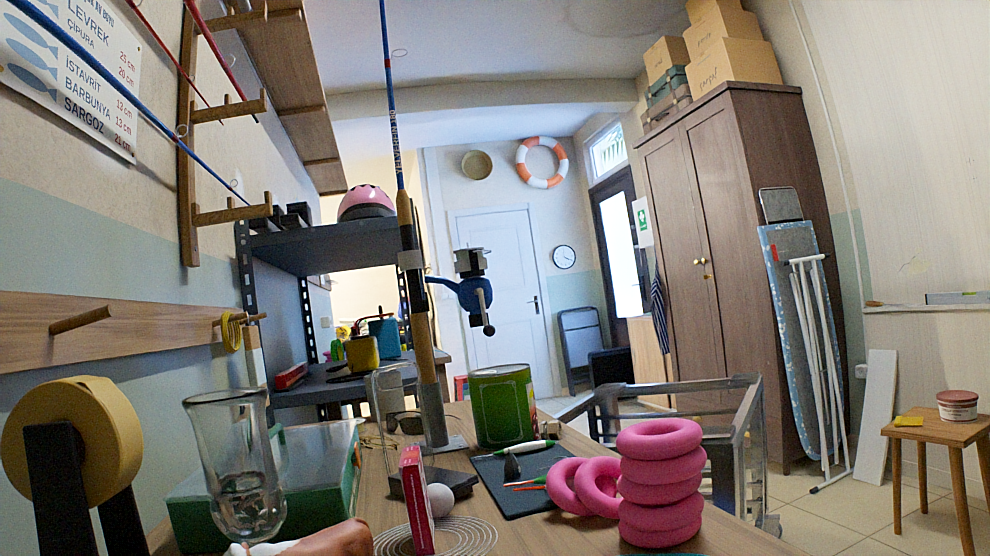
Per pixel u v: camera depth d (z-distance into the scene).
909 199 1.810
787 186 2.332
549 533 0.458
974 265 1.550
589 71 3.967
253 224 1.138
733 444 1.115
